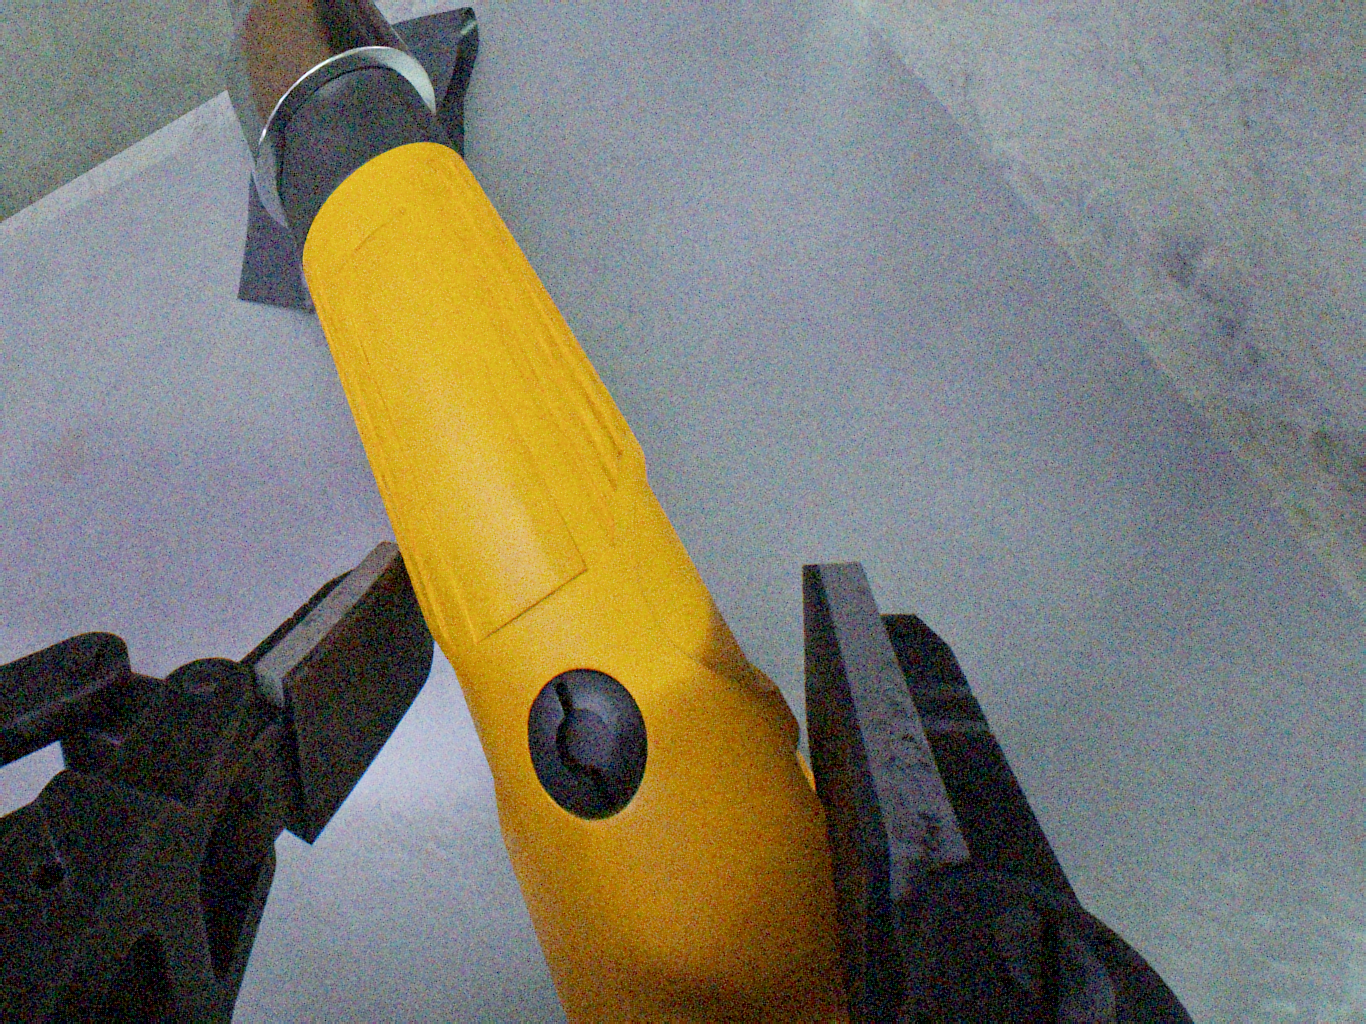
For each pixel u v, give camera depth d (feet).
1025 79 0.314
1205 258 0.171
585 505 0.187
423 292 0.279
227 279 0.900
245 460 0.678
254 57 0.449
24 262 1.355
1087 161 0.252
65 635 0.647
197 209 1.057
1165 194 0.202
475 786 0.333
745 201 0.473
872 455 0.289
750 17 0.571
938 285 0.307
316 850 0.357
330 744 0.187
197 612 0.578
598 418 0.219
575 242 0.583
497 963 0.243
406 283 0.287
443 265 0.282
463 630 0.191
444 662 0.413
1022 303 0.253
